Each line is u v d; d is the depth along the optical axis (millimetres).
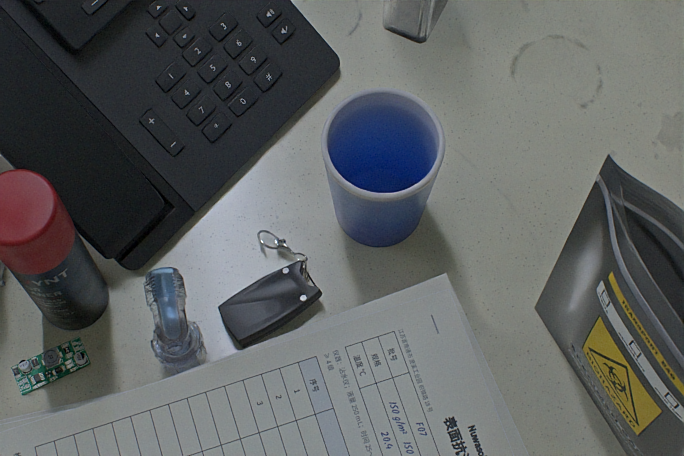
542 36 798
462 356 660
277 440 642
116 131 719
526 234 741
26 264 605
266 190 753
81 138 682
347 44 795
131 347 712
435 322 668
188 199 736
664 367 530
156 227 728
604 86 783
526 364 707
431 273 730
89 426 645
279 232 741
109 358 709
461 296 724
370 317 669
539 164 760
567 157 762
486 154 763
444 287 681
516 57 791
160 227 729
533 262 733
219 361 664
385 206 659
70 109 678
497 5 808
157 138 727
